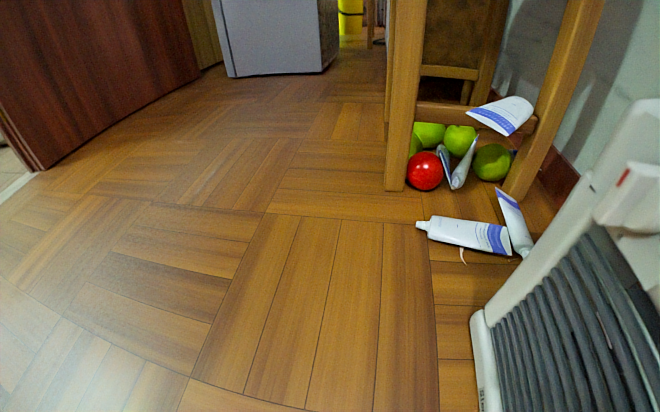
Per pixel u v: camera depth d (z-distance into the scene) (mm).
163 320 246
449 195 390
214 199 406
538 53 402
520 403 131
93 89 655
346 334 238
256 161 489
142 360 209
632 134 74
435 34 558
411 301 261
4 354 180
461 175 374
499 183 409
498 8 382
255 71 1006
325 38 964
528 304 163
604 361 77
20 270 283
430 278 281
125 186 454
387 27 939
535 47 409
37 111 492
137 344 222
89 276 285
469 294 261
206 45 1300
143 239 340
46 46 465
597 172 97
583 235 107
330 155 493
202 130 631
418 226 329
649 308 92
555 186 364
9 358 178
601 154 96
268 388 199
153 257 315
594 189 98
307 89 837
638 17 173
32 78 454
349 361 218
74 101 600
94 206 408
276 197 403
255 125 625
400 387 197
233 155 514
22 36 391
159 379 197
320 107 695
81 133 647
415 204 378
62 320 230
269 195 407
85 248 325
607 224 73
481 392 173
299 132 577
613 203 68
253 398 192
